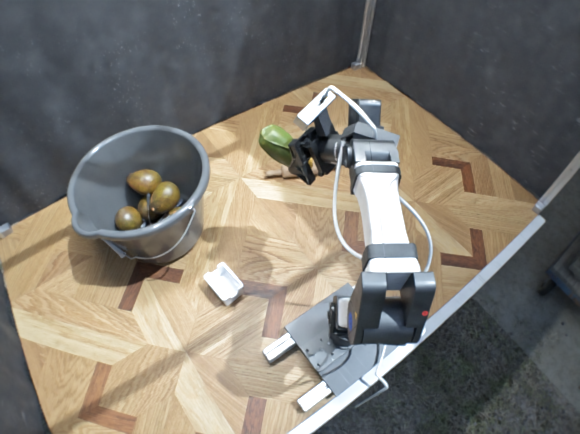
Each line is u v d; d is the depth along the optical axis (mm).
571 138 923
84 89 894
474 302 1738
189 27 959
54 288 907
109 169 922
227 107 1266
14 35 691
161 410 751
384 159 537
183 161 964
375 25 1342
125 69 927
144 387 777
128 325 859
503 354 1573
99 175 897
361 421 1433
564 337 1617
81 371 789
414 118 1312
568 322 1662
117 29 839
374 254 435
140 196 1042
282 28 1156
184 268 953
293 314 887
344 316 657
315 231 1025
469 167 1178
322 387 761
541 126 978
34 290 901
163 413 747
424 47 1207
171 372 800
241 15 1030
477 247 1000
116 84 939
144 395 767
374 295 414
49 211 1051
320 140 671
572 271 1509
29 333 833
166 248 866
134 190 967
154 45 937
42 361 795
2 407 604
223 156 1184
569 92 856
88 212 831
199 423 739
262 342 846
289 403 768
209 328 862
